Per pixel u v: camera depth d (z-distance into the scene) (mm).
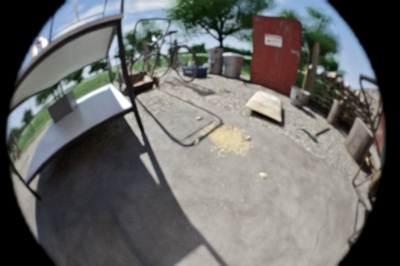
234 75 2163
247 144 674
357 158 322
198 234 327
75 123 560
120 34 366
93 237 239
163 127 841
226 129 797
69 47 248
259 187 455
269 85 1714
